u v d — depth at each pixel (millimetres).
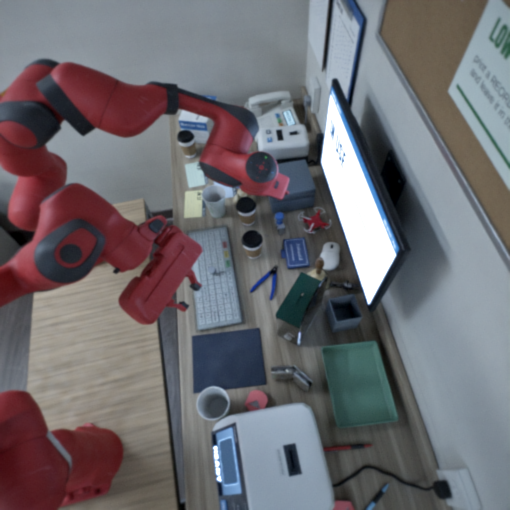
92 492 939
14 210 948
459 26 526
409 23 658
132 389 1073
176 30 1345
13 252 2082
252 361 1078
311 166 1455
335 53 1094
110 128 758
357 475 925
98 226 636
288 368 989
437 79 603
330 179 1060
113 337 1155
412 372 949
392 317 1026
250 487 751
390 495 900
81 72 708
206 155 843
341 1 940
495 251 553
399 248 659
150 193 2083
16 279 645
